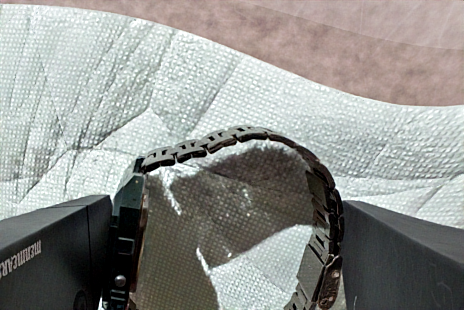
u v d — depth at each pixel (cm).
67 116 11.3
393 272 6.0
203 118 10.2
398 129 8.7
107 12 9.7
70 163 11.9
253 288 11.9
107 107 10.8
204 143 9.0
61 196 12.4
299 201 10.4
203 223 11.5
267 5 8.6
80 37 10.2
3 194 13.0
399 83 8.4
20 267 6.4
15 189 12.8
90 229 9.5
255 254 11.4
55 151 11.8
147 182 11.5
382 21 8.0
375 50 8.3
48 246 7.3
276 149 10.0
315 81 9.0
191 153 8.6
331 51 8.6
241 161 10.4
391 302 6.0
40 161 12.1
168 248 12.2
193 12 9.2
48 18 10.1
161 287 12.8
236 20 8.9
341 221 8.9
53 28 10.2
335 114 9.1
